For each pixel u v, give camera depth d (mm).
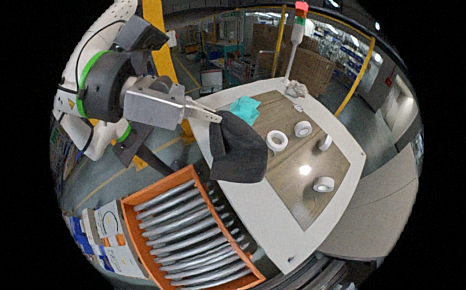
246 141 249
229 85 2408
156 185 801
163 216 771
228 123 208
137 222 698
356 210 520
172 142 1568
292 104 431
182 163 1386
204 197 784
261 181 269
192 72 2939
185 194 903
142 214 740
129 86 86
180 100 125
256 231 205
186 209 839
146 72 2785
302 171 278
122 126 408
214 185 1267
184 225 993
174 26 5441
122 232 556
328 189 215
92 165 1185
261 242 190
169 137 1618
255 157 273
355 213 503
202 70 1989
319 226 195
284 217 220
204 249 654
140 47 54
